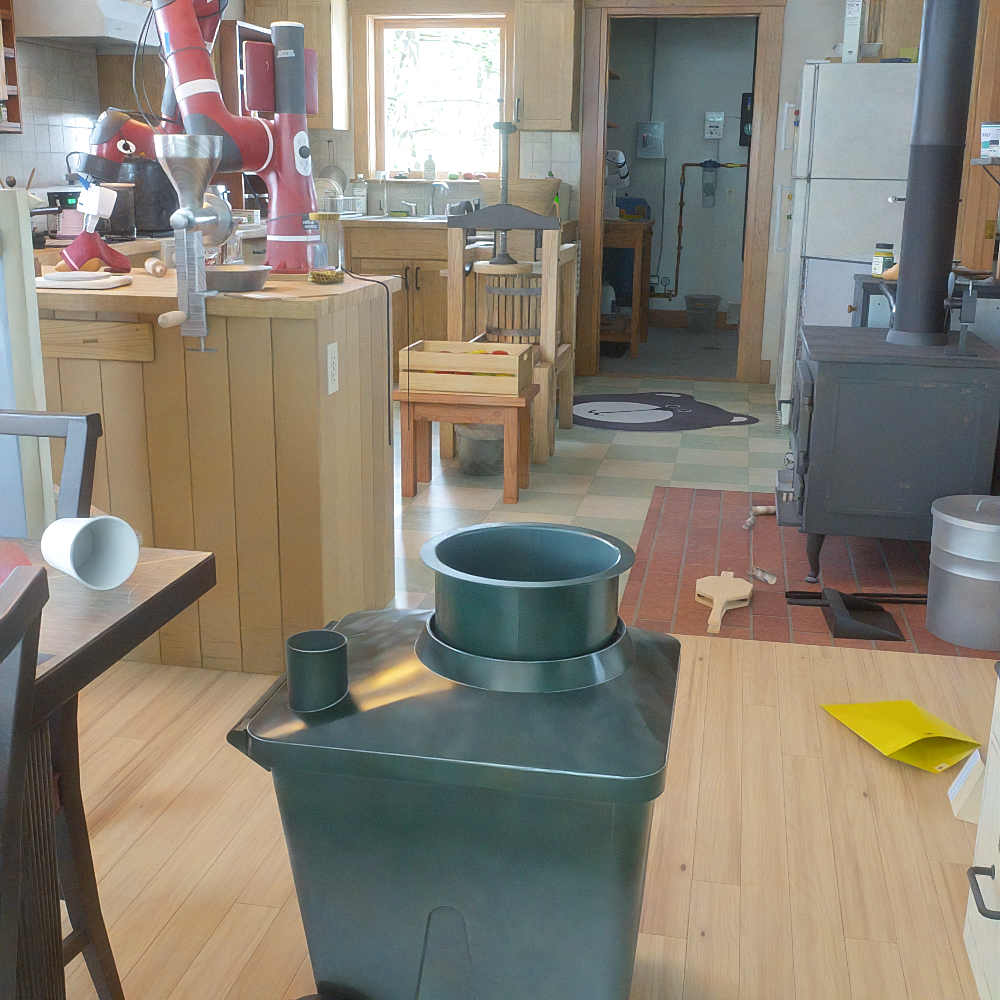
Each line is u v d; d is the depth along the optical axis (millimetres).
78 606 1262
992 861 1809
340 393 2915
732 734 2687
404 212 7163
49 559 1342
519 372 4392
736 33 9018
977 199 5204
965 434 3465
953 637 3217
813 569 3689
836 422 3525
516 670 1496
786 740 2662
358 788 1487
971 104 5160
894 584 3690
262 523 2865
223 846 2218
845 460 3548
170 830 2269
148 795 2394
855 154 5423
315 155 7309
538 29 6582
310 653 1493
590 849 1450
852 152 5424
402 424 4512
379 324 3196
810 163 5480
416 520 4285
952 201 3546
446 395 4431
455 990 1550
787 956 1927
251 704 2806
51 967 1343
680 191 9385
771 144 6792
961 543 3145
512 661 1498
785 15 6623
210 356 2782
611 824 1435
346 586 3058
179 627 2980
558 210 6708
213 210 2699
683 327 9629
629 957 1504
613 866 1450
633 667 1577
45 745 1297
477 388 4411
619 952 1488
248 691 2875
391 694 1517
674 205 9420
